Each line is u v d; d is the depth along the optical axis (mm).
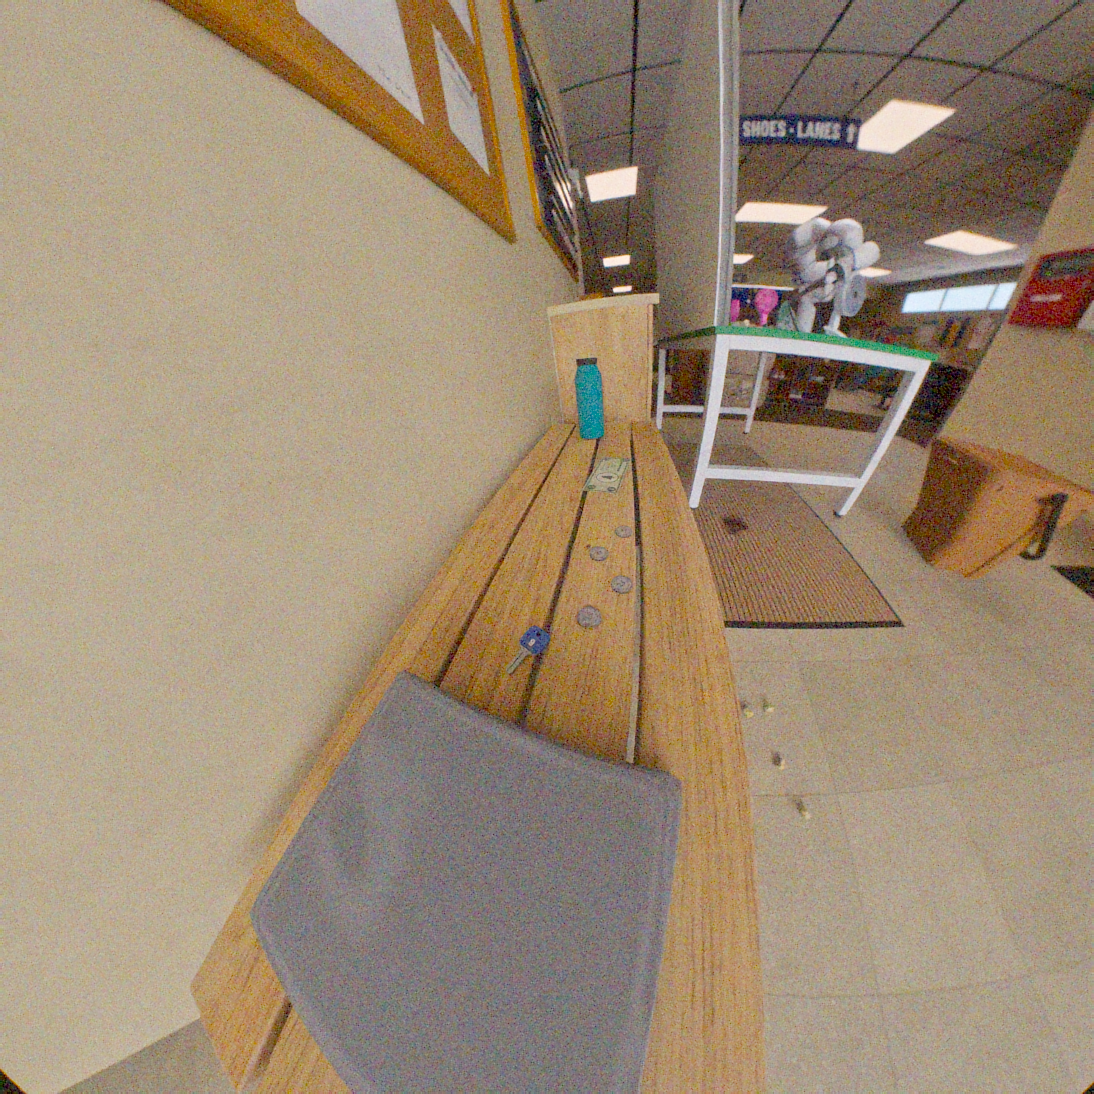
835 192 1036
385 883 57
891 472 1001
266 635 136
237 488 119
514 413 600
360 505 232
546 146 470
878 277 2411
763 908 145
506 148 338
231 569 116
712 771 110
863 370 3842
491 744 116
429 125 151
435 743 117
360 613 231
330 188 109
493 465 520
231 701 102
